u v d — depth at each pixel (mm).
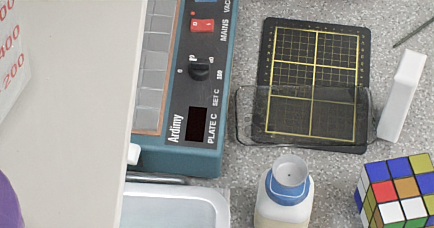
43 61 602
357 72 1175
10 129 575
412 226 1011
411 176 1023
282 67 1175
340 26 1211
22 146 569
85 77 596
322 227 1068
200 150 1044
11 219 475
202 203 851
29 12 621
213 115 1067
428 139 1131
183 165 1065
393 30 1213
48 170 562
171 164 1066
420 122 1143
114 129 577
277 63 1178
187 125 1058
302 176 993
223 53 1111
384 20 1221
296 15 1221
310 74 1171
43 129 576
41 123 578
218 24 1132
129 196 847
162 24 1120
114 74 598
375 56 1191
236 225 1067
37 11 622
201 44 1117
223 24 1132
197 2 1148
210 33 1125
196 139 1050
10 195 482
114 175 561
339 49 1192
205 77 1085
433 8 1233
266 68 1174
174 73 1094
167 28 1117
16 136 573
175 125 1059
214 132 1055
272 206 1009
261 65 1176
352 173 1105
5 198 481
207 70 1082
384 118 1095
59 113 582
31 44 608
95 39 611
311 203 1020
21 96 588
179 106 1072
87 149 570
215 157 1045
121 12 623
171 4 1135
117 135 575
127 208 866
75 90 591
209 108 1071
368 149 1122
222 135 1056
